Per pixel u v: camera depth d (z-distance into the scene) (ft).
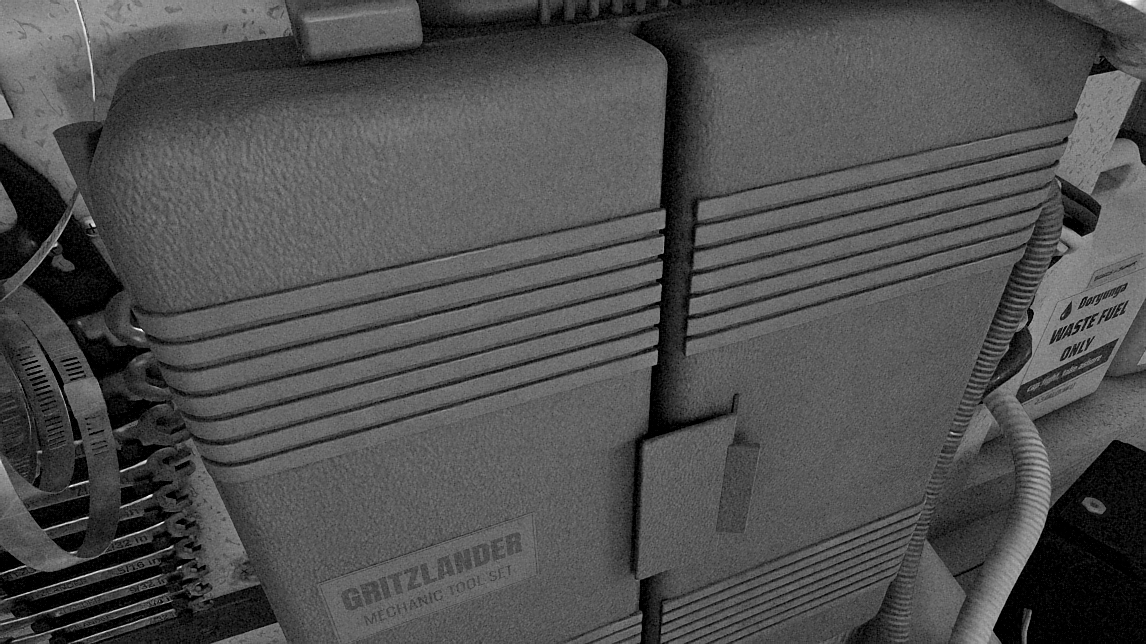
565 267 0.928
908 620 2.013
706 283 1.037
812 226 1.054
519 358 0.983
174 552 1.448
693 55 0.870
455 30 0.936
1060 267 2.420
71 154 0.787
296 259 0.796
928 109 1.023
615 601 1.423
